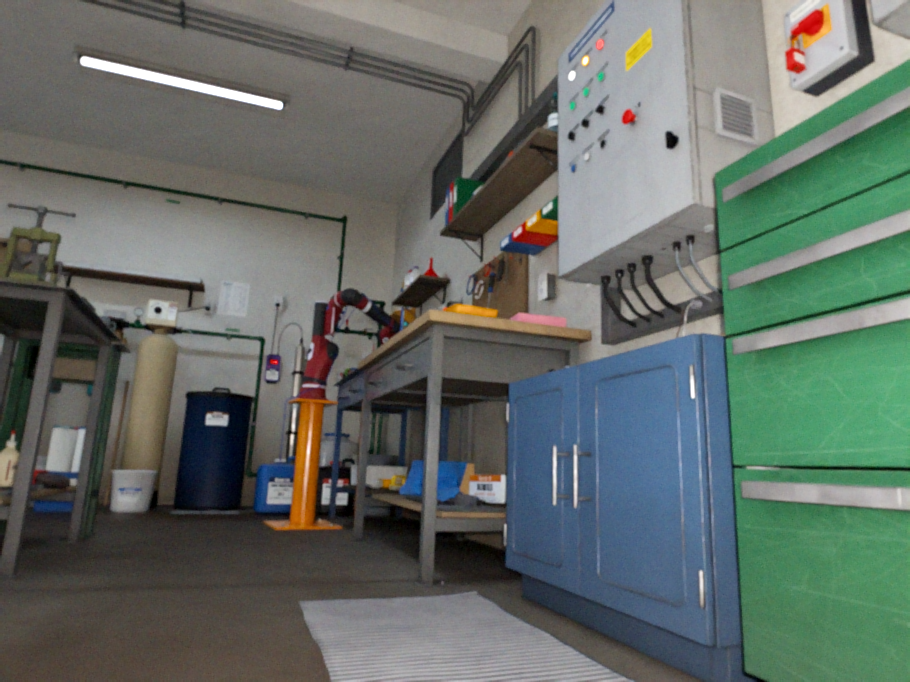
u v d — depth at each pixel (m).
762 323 0.881
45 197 4.418
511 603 1.611
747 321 0.908
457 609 1.501
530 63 2.940
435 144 4.409
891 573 0.669
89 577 1.726
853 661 0.698
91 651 1.084
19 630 1.188
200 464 4.032
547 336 2.103
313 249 5.090
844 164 0.782
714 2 1.472
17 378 2.512
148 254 4.604
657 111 1.473
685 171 1.350
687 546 1.041
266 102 3.822
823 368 0.779
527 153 2.410
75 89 3.871
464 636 1.264
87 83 3.805
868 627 0.686
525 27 3.052
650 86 1.512
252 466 4.584
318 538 2.817
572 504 1.404
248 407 4.312
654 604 1.102
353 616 1.394
